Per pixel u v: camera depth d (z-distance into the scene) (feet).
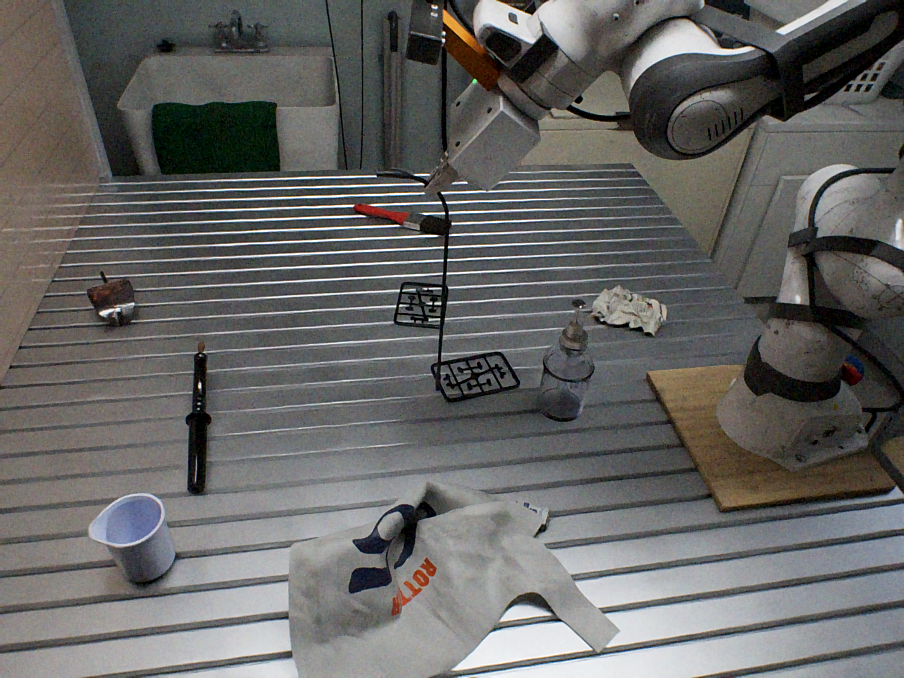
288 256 4.400
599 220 4.971
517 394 3.505
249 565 2.667
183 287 4.057
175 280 4.101
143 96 6.704
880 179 6.556
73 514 2.796
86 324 3.743
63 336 3.649
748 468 3.149
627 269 4.482
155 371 3.482
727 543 2.872
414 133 8.441
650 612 2.609
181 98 7.281
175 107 5.885
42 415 3.205
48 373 3.425
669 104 1.897
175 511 2.839
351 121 8.203
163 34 7.223
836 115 6.287
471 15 7.650
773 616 2.623
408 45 1.968
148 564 2.498
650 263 4.560
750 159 6.337
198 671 2.378
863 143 6.351
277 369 3.582
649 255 4.634
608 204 5.172
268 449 3.128
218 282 4.110
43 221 3.967
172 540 2.732
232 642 2.426
